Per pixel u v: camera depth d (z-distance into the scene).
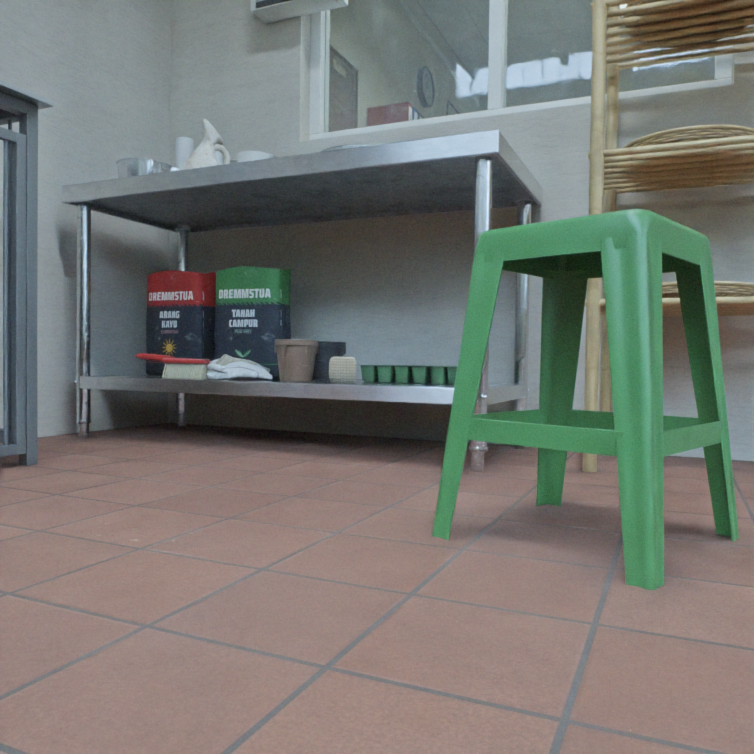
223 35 2.524
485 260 0.978
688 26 1.703
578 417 1.181
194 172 1.876
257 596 0.737
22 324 1.554
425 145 1.597
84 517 1.083
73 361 2.246
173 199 2.112
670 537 1.014
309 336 2.403
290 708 0.501
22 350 1.556
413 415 2.249
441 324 2.201
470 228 2.153
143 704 0.502
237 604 0.712
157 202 2.156
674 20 1.667
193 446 1.973
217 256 2.558
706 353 1.020
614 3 1.575
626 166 1.675
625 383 0.818
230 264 2.535
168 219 2.421
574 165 2.017
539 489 1.222
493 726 0.480
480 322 0.976
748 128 1.531
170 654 0.589
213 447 1.958
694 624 0.674
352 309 2.331
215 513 1.128
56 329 2.180
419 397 1.646
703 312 1.016
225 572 0.818
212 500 1.231
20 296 1.547
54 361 2.176
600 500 1.283
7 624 0.646
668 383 1.926
